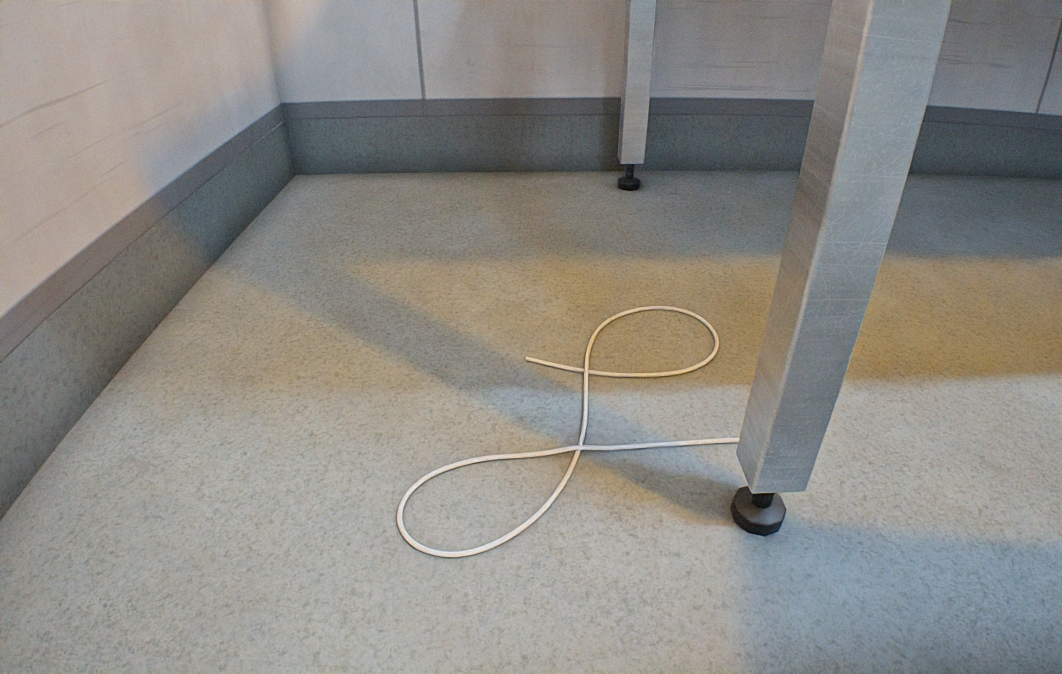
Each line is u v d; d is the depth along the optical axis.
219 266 0.778
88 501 0.443
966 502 0.443
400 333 0.646
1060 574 0.381
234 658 0.345
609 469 0.481
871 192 0.288
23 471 0.449
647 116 0.939
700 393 0.561
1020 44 0.967
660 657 0.352
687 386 0.570
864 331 0.647
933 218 0.915
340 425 0.524
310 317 0.673
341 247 0.823
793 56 0.986
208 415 0.533
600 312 0.681
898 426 0.519
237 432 0.515
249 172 0.890
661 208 0.938
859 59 0.256
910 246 0.828
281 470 0.479
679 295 0.713
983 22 0.949
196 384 0.570
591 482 0.470
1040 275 0.759
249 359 0.606
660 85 1.010
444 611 0.378
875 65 0.256
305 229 0.875
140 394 0.556
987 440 0.500
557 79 1.001
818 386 0.352
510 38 0.966
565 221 0.897
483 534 0.429
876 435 0.510
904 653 0.345
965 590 0.378
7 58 0.428
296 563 0.406
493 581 0.397
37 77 0.465
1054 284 0.738
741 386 0.569
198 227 0.747
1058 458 0.477
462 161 1.071
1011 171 1.093
